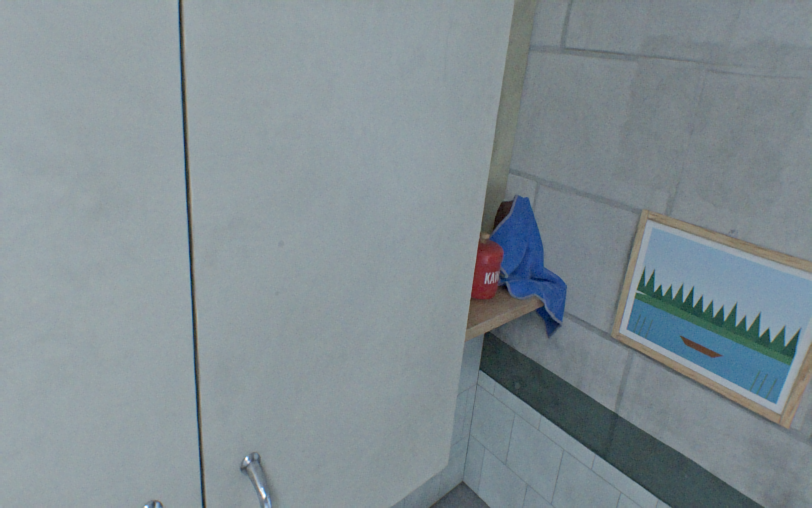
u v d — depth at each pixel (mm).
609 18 941
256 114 365
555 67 1043
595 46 969
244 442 445
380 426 587
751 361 827
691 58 842
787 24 742
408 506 1262
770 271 790
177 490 408
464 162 559
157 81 311
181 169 338
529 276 1035
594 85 983
